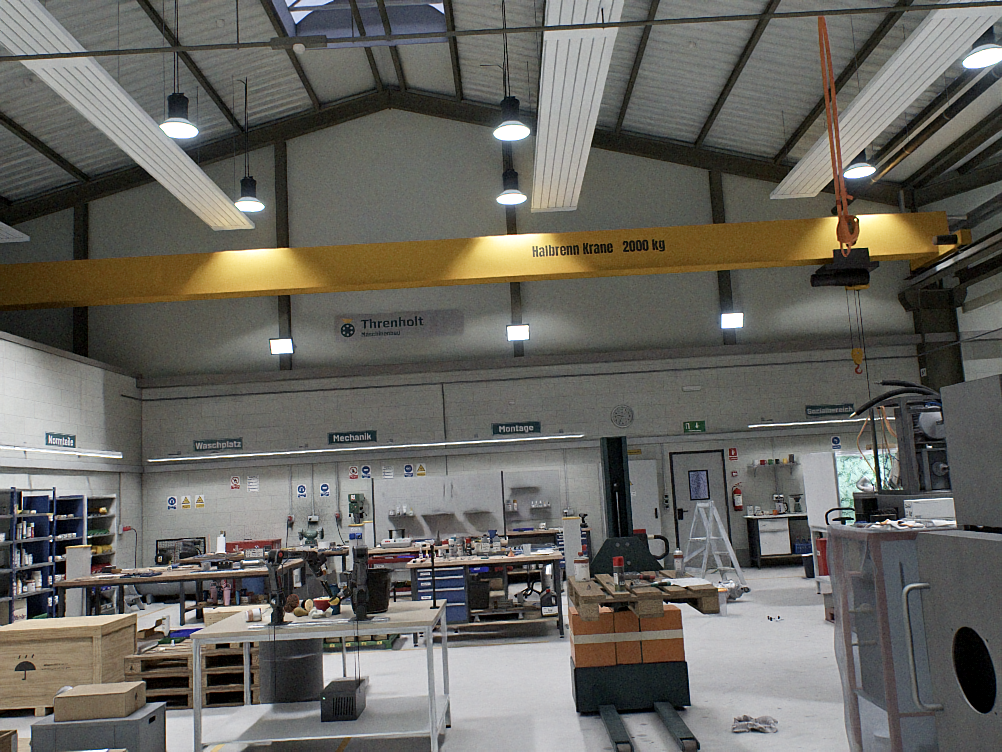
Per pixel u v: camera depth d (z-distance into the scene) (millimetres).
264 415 16155
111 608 13718
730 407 16140
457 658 8666
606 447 6451
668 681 6231
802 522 15873
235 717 5818
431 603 6073
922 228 14885
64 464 13150
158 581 9554
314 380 16233
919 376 16199
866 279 14784
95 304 15057
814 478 11572
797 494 15575
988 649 2651
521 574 15776
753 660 7776
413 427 16116
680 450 16045
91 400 14250
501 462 16030
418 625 5257
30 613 11895
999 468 2787
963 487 3016
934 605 2978
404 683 7655
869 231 14882
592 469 16008
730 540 15838
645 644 6274
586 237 14888
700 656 8083
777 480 15970
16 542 10989
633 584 5521
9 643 7282
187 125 11520
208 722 6673
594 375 16224
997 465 2798
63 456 13252
